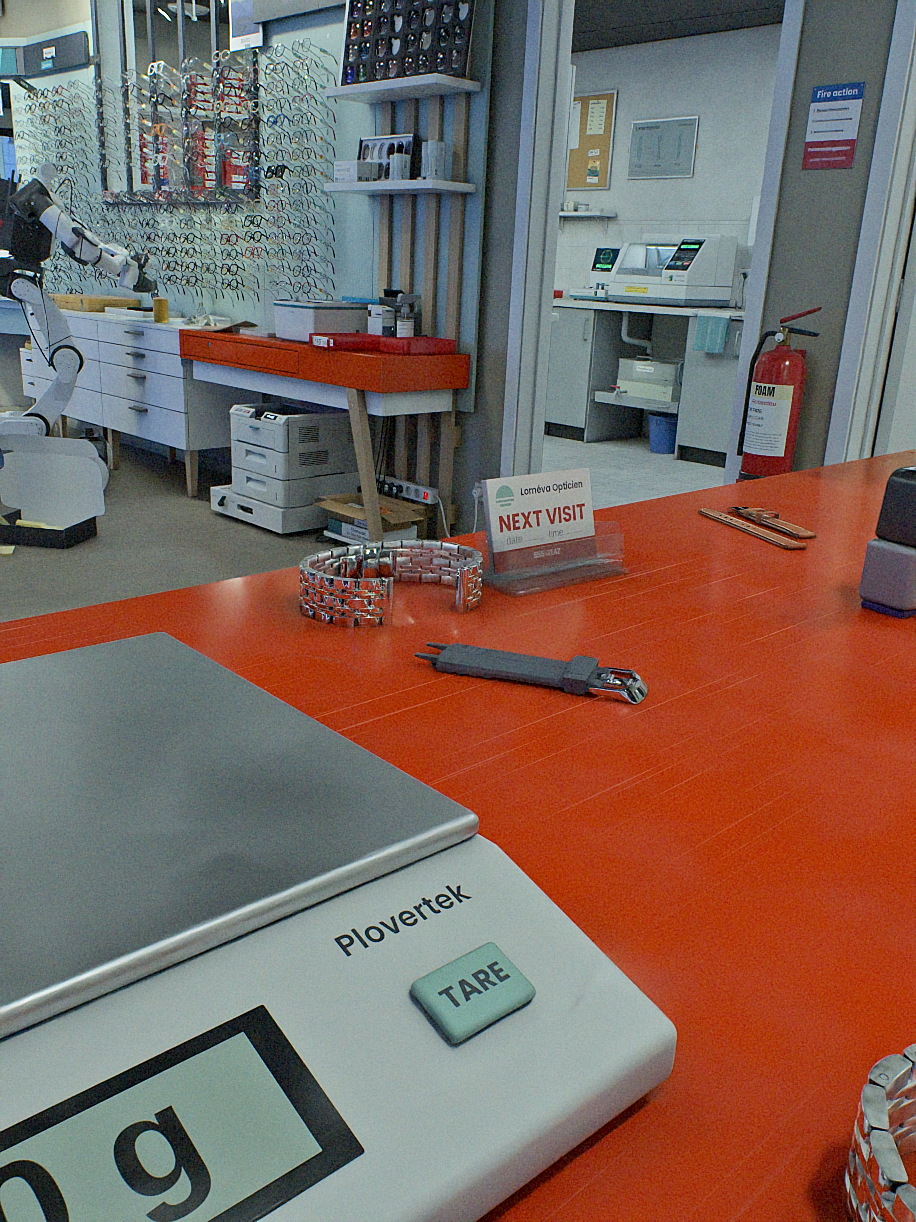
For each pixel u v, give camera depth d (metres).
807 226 2.982
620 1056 0.222
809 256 2.994
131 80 5.156
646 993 0.270
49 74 5.944
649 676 0.484
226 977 0.215
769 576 0.657
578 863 0.328
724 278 6.490
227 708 0.323
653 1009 0.234
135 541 4.117
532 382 3.921
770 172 3.017
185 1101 0.190
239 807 0.266
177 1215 0.173
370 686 0.458
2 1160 0.174
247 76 4.417
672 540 0.735
